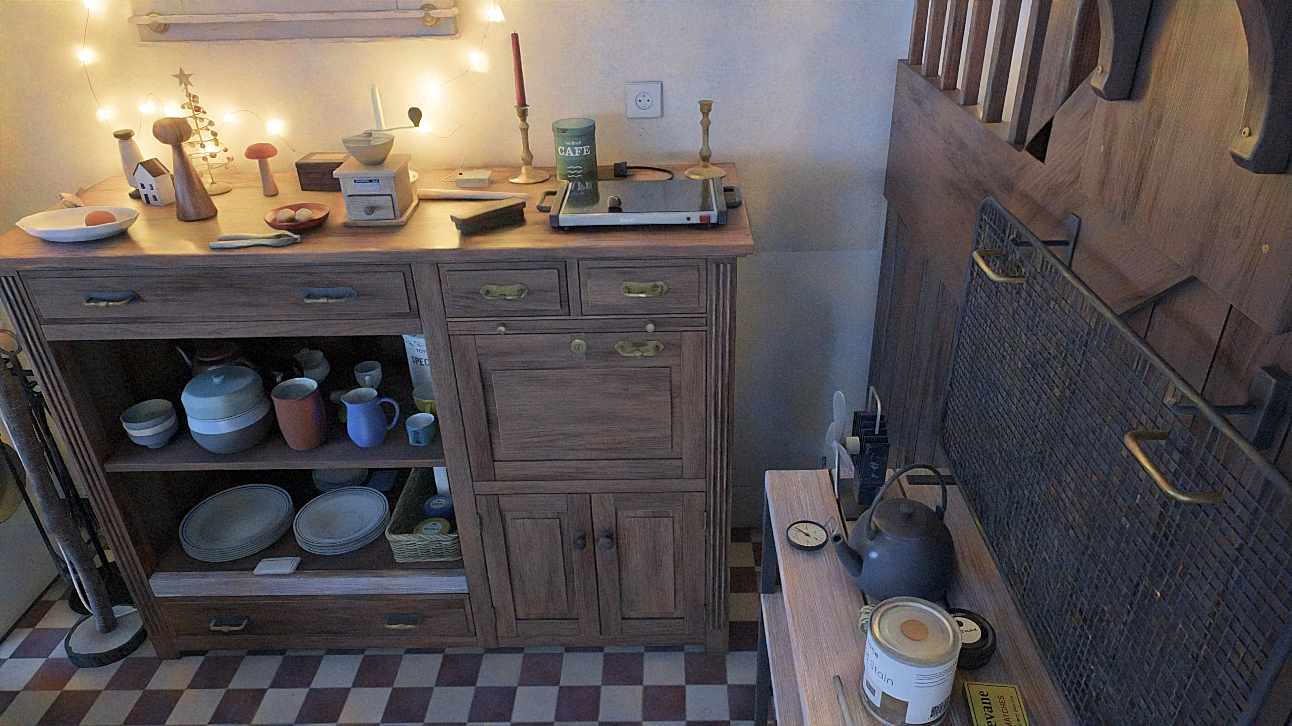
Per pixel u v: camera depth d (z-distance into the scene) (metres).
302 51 1.900
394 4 1.818
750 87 1.925
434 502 2.163
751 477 2.454
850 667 1.124
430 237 1.619
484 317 1.666
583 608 2.040
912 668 0.986
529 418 1.781
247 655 2.151
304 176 1.874
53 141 2.006
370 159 1.644
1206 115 0.775
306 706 2.011
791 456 2.416
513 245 1.572
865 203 2.053
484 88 1.934
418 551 2.028
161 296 1.648
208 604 2.044
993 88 1.362
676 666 2.084
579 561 1.968
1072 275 0.959
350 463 1.856
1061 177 1.106
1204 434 0.835
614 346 1.692
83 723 1.987
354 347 2.220
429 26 1.833
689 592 2.011
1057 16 1.111
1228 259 0.748
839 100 1.936
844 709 1.057
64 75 1.933
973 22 1.437
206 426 1.837
